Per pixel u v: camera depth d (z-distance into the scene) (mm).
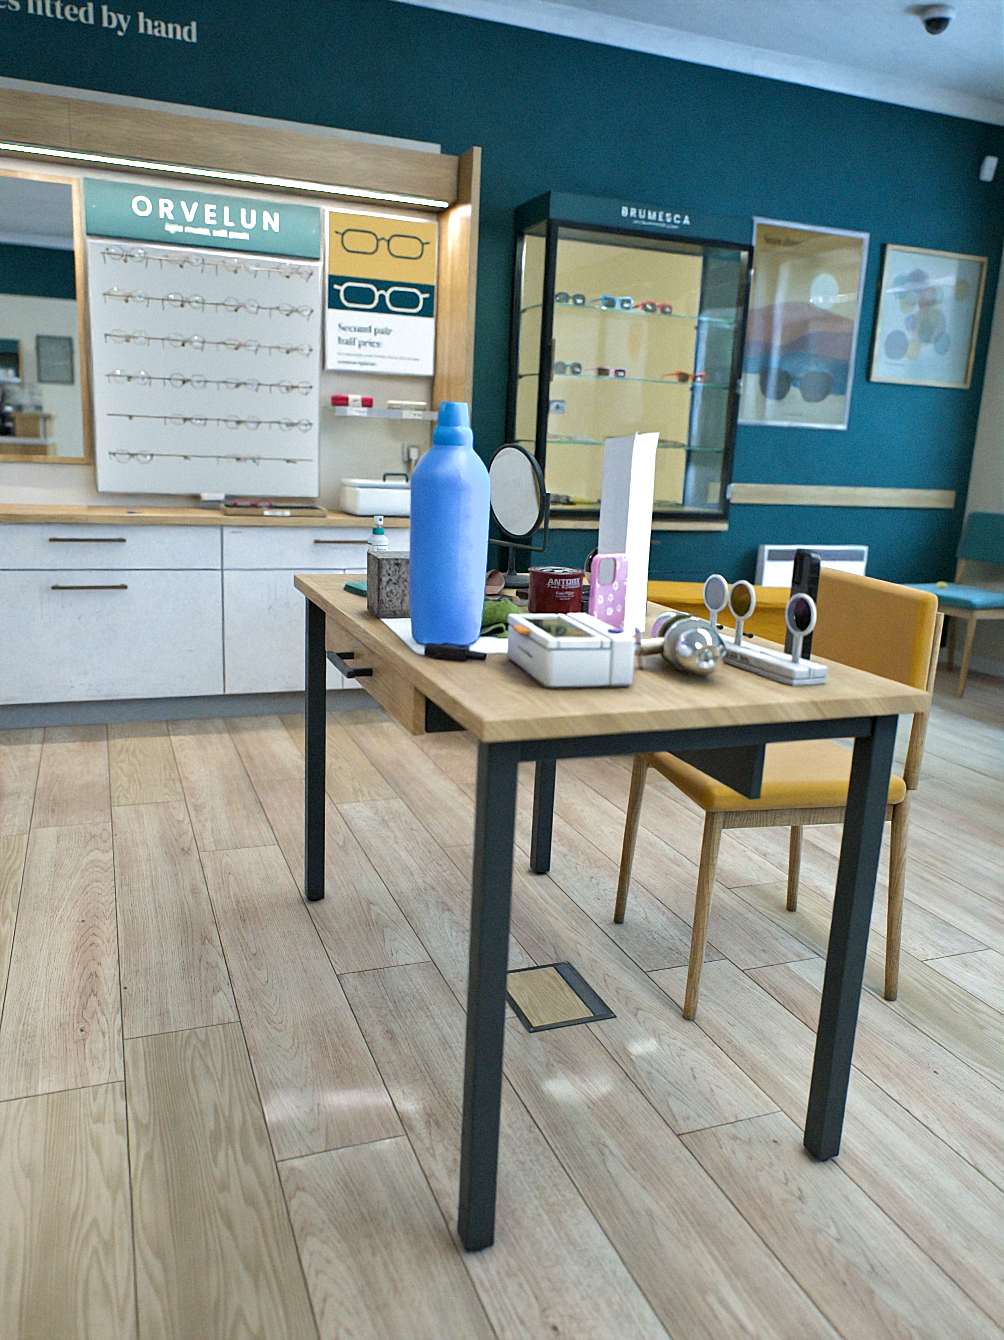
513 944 2207
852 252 4747
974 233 4974
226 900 2350
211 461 3872
